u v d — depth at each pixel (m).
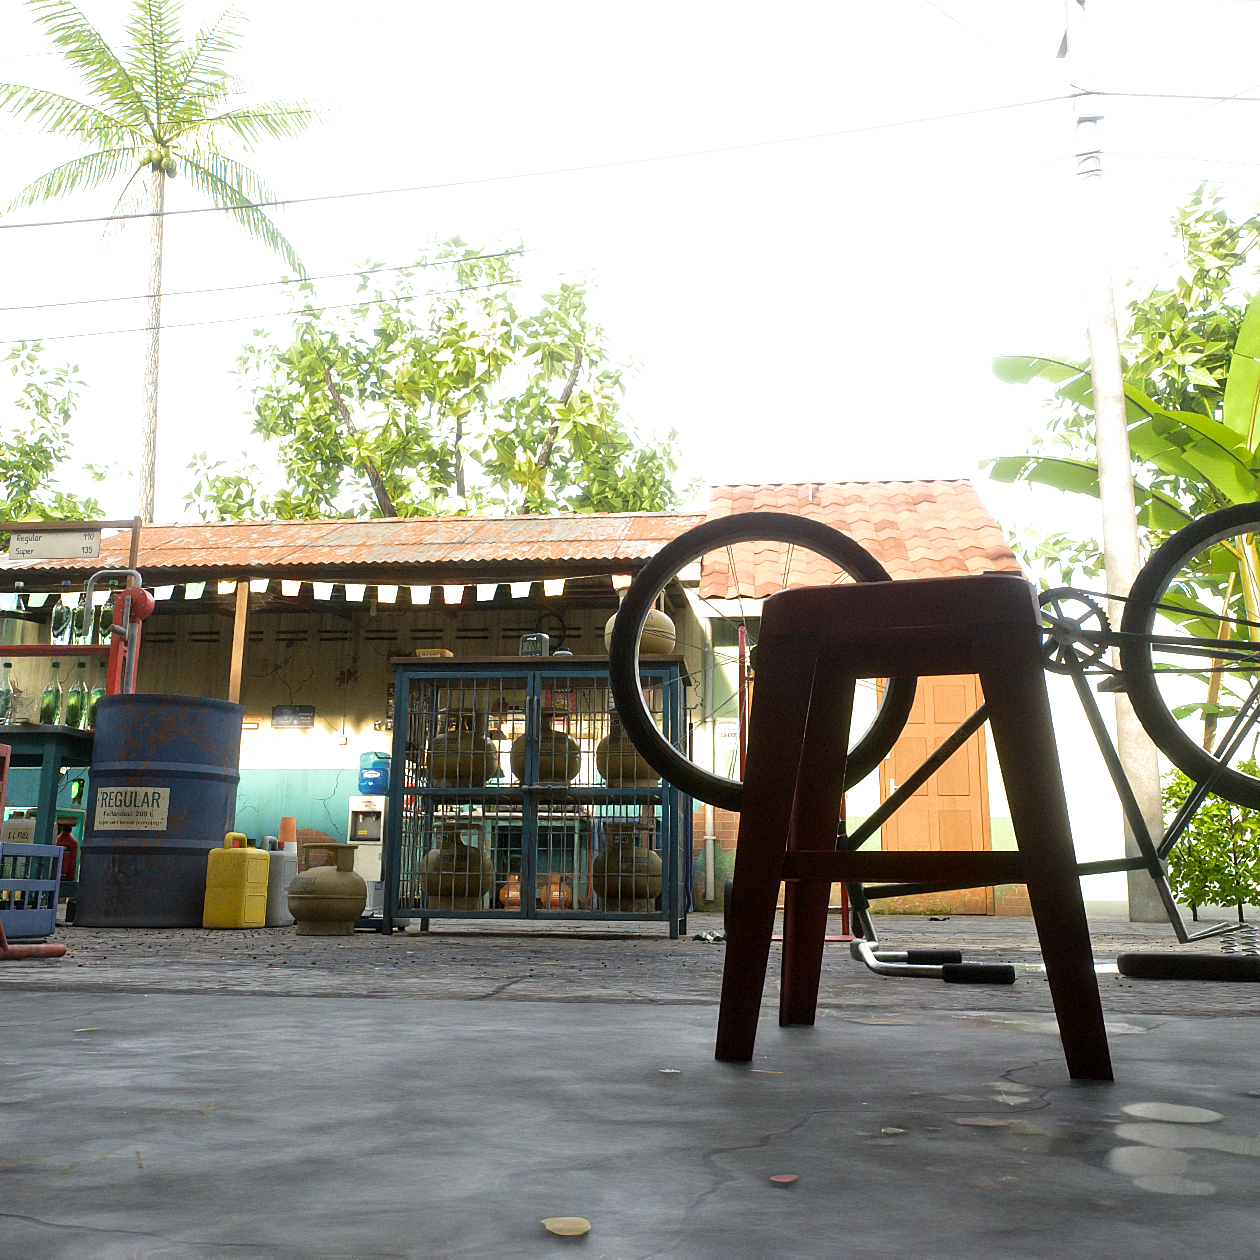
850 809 10.186
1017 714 1.112
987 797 10.147
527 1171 0.656
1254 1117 0.842
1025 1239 0.536
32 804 10.953
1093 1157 0.707
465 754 4.327
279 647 11.031
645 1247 0.517
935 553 10.858
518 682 4.628
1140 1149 0.731
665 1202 0.593
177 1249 0.507
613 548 11.421
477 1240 0.525
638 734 2.538
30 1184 0.615
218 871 4.493
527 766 4.130
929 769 2.466
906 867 1.108
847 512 12.036
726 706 10.484
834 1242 0.528
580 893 10.188
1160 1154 0.717
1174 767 8.749
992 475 9.659
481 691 10.743
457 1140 0.735
